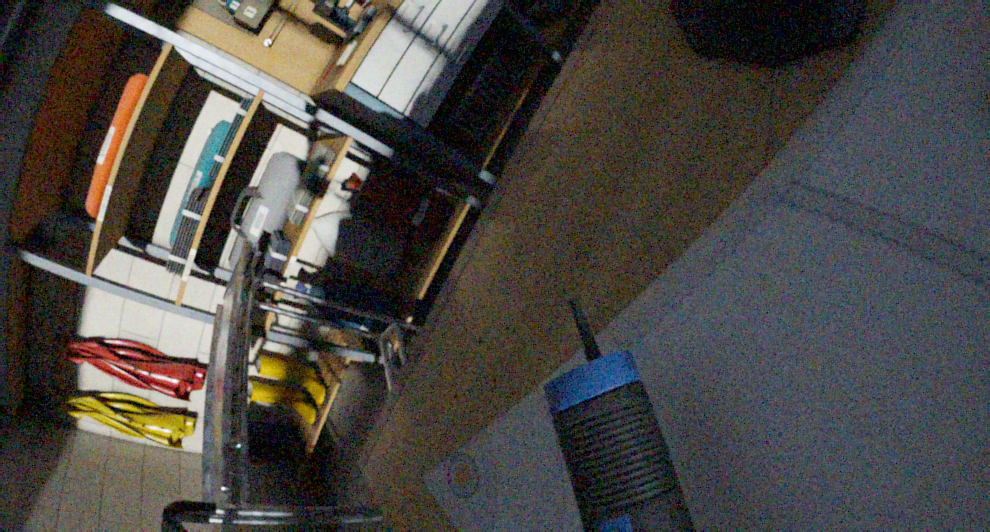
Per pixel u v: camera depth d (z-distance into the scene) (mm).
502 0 1345
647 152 317
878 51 179
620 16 391
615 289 301
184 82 1153
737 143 260
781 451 182
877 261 169
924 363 133
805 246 207
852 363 168
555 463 287
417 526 364
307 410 1844
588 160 361
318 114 1143
